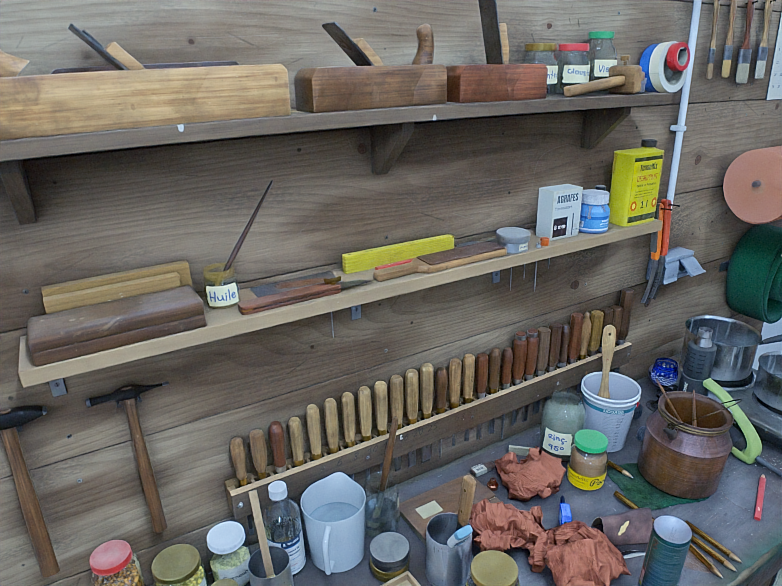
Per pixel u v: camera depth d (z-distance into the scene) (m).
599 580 0.973
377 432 1.211
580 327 1.429
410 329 1.199
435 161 1.096
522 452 1.393
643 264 1.555
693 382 1.414
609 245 1.452
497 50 0.959
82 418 0.905
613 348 1.426
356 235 1.059
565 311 1.443
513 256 1.110
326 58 0.924
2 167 0.652
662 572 0.923
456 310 1.249
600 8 1.187
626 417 1.351
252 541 1.163
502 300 1.313
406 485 1.312
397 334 1.186
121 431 0.946
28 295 0.807
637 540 1.115
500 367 1.384
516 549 1.125
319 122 0.801
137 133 0.686
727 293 1.824
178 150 0.852
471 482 1.009
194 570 0.974
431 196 1.118
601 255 1.447
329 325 1.093
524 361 1.357
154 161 0.839
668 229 1.470
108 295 0.827
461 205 1.163
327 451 1.163
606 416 1.349
